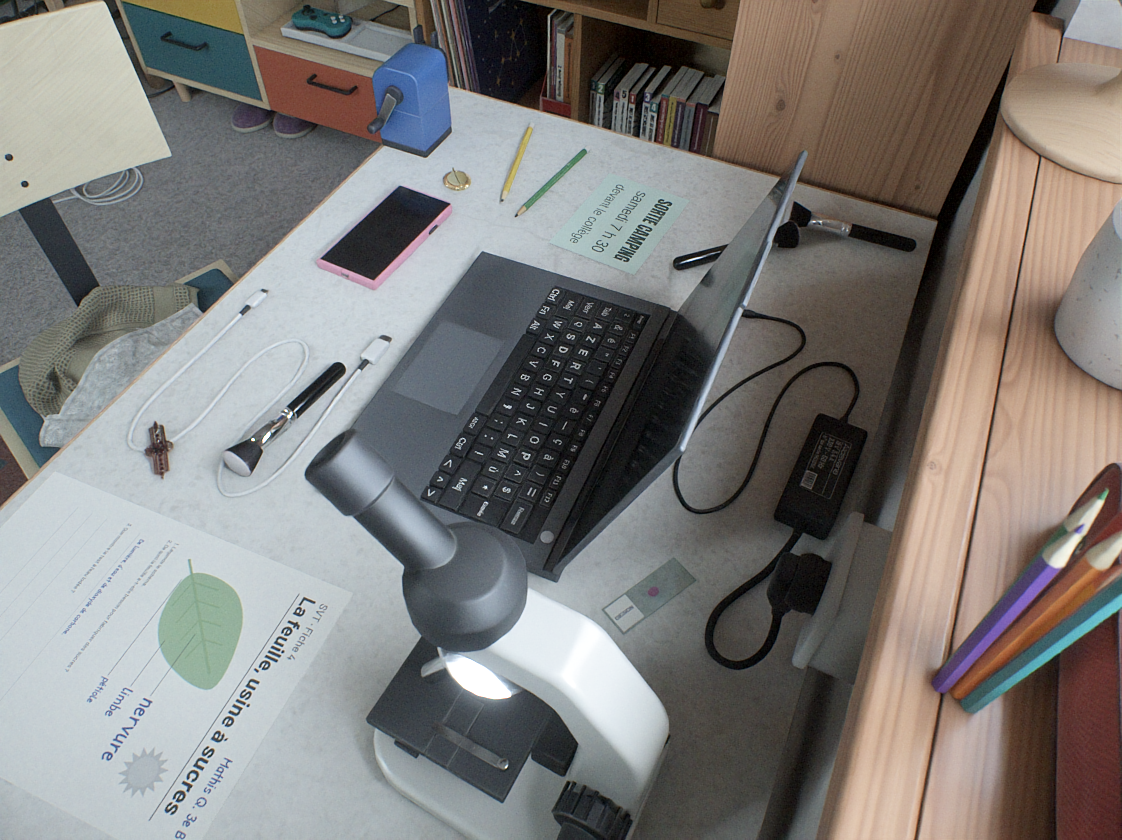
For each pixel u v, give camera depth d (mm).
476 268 869
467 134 1051
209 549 675
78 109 1128
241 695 601
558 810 477
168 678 608
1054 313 480
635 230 934
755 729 592
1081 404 437
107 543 677
